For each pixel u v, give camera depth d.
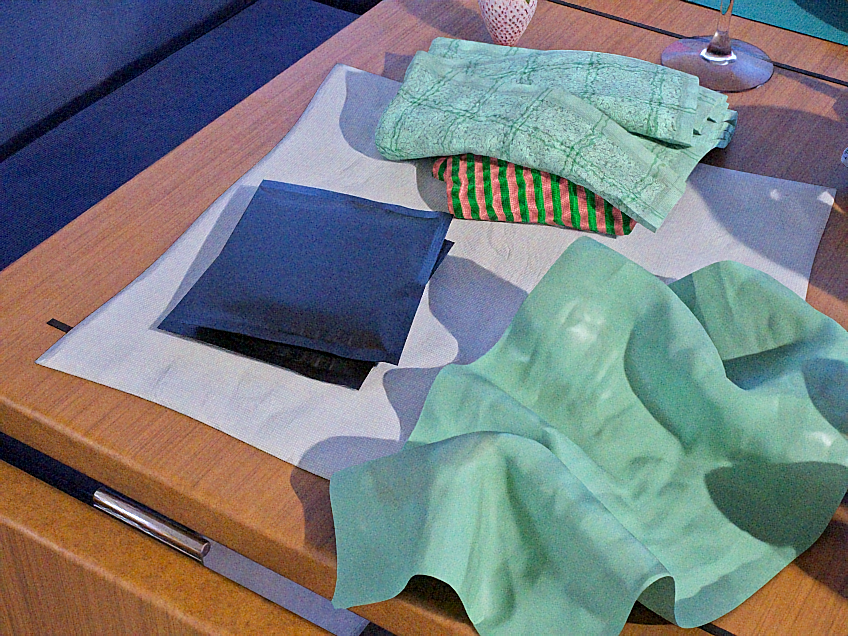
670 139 0.703
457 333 0.652
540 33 0.879
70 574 0.599
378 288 0.655
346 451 0.591
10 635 0.671
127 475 0.593
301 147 0.772
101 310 0.660
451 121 0.727
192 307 0.642
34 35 1.296
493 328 0.655
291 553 0.557
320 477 0.580
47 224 1.162
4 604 0.654
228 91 1.329
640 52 0.862
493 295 0.675
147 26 1.425
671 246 0.707
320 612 1.259
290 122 0.793
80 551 0.591
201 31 1.503
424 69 0.764
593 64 0.747
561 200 0.701
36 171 1.224
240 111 0.801
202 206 0.728
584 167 0.688
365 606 0.550
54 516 0.605
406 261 0.672
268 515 0.564
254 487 0.575
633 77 0.736
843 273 0.693
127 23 1.402
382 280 0.660
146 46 1.433
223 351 0.639
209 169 0.755
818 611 0.531
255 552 0.572
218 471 0.582
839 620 0.528
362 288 0.654
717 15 0.901
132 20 1.406
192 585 0.577
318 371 0.627
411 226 0.695
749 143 0.784
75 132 1.273
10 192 1.199
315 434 0.598
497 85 0.738
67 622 0.628
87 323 0.653
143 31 1.422
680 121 0.704
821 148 0.781
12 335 0.647
